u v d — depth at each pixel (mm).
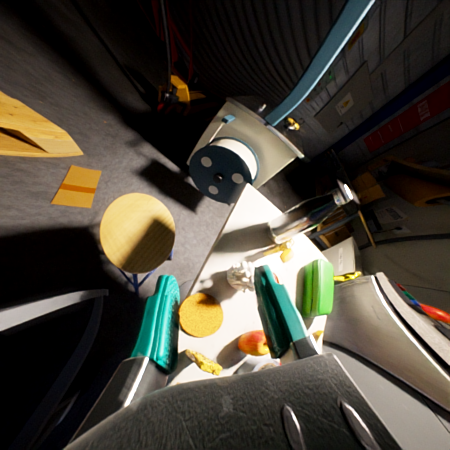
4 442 501
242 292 356
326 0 1618
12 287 554
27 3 1124
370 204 1852
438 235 1200
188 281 1009
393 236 1393
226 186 983
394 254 1303
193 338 255
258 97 1147
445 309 1040
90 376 551
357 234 1885
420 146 1858
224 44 1943
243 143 886
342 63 1773
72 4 1355
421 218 1354
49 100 897
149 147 1215
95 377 561
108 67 1294
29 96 858
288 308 77
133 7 1988
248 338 275
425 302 1078
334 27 463
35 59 975
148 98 1452
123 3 1866
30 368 524
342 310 1007
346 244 1486
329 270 481
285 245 368
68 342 555
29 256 589
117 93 1224
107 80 1221
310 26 1682
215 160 863
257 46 1850
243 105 726
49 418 433
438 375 689
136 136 1168
